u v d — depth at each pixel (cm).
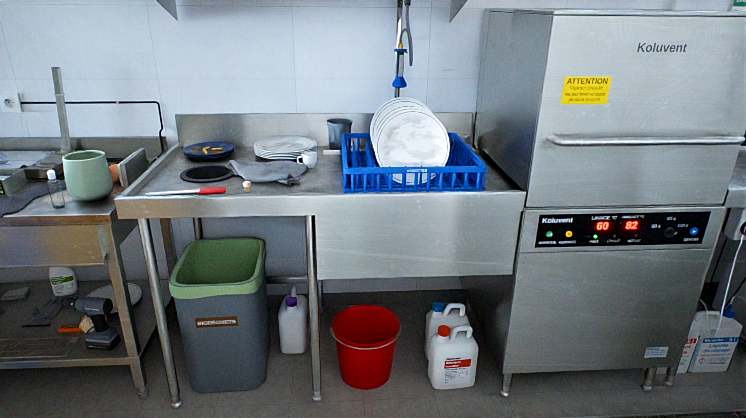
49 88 217.7
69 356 196.8
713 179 172.0
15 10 205.1
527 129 168.5
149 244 173.4
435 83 228.4
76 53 213.0
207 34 213.7
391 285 268.6
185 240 250.1
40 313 221.8
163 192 171.7
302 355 232.3
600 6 220.3
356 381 210.4
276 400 205.9
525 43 168.9
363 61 222.4
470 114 231.9
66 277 234.0
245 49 217.1
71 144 223.8
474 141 232.9
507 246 179.0
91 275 254.0
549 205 171.5
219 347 200.3
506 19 186.8
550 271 181.3
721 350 219.1
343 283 266.1
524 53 169.9
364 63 222.8
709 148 167.4
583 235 175.7
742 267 241.2
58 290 234.7
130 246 249.3
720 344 217.8
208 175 201.7
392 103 195.5
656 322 193.7
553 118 159.6
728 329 214.9
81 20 208.2
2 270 249.6
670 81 157.6
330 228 171.4
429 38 220.5
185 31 212.6
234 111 227.0
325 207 166.3
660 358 200.9
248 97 225.1
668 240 179.0
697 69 156.7
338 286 266.6
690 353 218.6
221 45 215.7
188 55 216.4
